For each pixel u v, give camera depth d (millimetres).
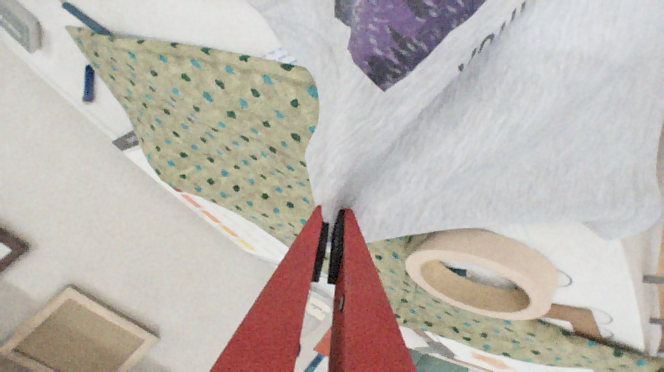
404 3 87
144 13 225
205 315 611
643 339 245
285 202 341
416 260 258
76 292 479
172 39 234
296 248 76
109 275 522
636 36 104
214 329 619
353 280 65
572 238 196
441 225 125
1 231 429
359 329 51
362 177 112
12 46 417
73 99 456
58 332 463
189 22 211
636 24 102
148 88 304
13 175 452
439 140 110
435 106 115
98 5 244
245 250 639
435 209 122
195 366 591
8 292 437
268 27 183
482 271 279
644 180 158
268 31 185
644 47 113
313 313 581
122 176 543
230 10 186
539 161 134
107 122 463
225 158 343
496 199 132
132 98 340
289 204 340
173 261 584
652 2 102
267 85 216
